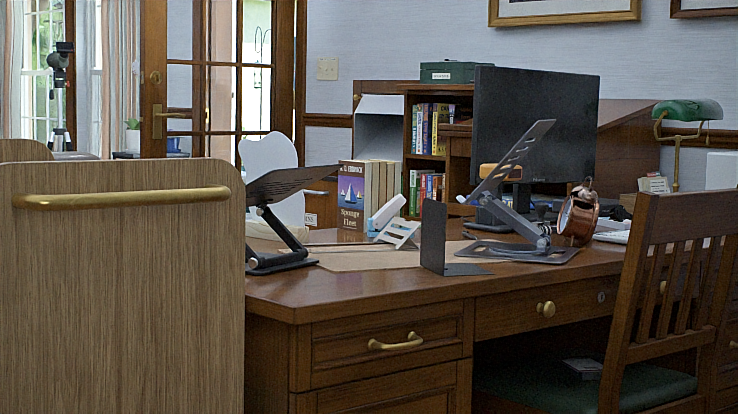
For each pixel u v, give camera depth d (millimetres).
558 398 2283
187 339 1602
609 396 2181
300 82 5269
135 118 6306
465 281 1951
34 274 1428
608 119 3524
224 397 1657
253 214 2519
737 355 2697
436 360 1938
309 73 5247
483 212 2721
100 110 7311
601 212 3051
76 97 7185
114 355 1521
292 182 2048
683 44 3662
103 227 1491
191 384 1614
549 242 2315
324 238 2503
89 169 1468
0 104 7797
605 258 2282
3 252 1397
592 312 2249
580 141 3080
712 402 2453
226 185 1624
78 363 1484
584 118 3084
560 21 4004
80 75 7189
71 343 1474
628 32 3829
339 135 5095
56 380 1464
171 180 1558
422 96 4340
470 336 1995
